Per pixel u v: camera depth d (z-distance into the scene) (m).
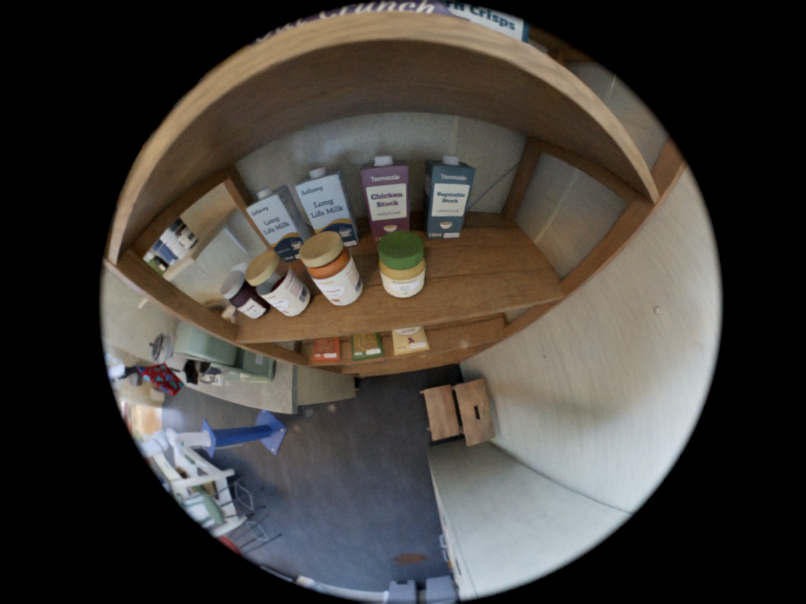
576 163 0.156
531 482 0.273
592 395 0.220
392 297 0.296
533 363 0.486
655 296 0.085
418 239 0.225
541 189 0.320
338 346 0.561
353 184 0.357
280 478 0.644
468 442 0.650
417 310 0.282
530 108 0.054
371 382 1.275
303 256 0.179
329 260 0.189
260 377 0.430
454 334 0.607
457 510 0.258
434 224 0.343
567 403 0.300
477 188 0.411
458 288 0.307
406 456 0.937
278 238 0.282
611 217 0.151
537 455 0.356
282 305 0.227
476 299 0.294
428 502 0.676
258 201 0.196
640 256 0.108
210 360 0.228
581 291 0.281
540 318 0.450
